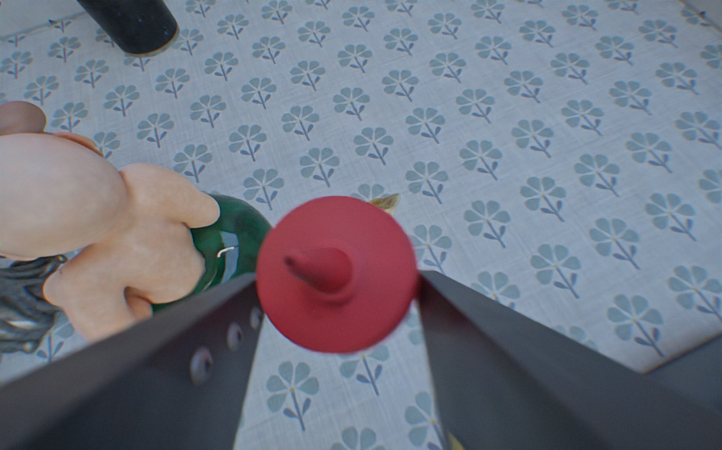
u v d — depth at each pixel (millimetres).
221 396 62
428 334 80
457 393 58
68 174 121
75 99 407
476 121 362
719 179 320
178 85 407
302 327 73
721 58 379
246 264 227
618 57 387
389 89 387
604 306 281
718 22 392
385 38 420
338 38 425
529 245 305
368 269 74
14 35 459
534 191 326
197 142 372
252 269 229
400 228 91
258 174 351
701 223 304
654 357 264
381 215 77
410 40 416
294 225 79
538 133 352
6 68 436
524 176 333
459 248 307
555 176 331
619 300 282
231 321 68
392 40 418
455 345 59
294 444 254
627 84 371
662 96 362
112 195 140
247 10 456
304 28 435
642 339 269
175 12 462
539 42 403
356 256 72
